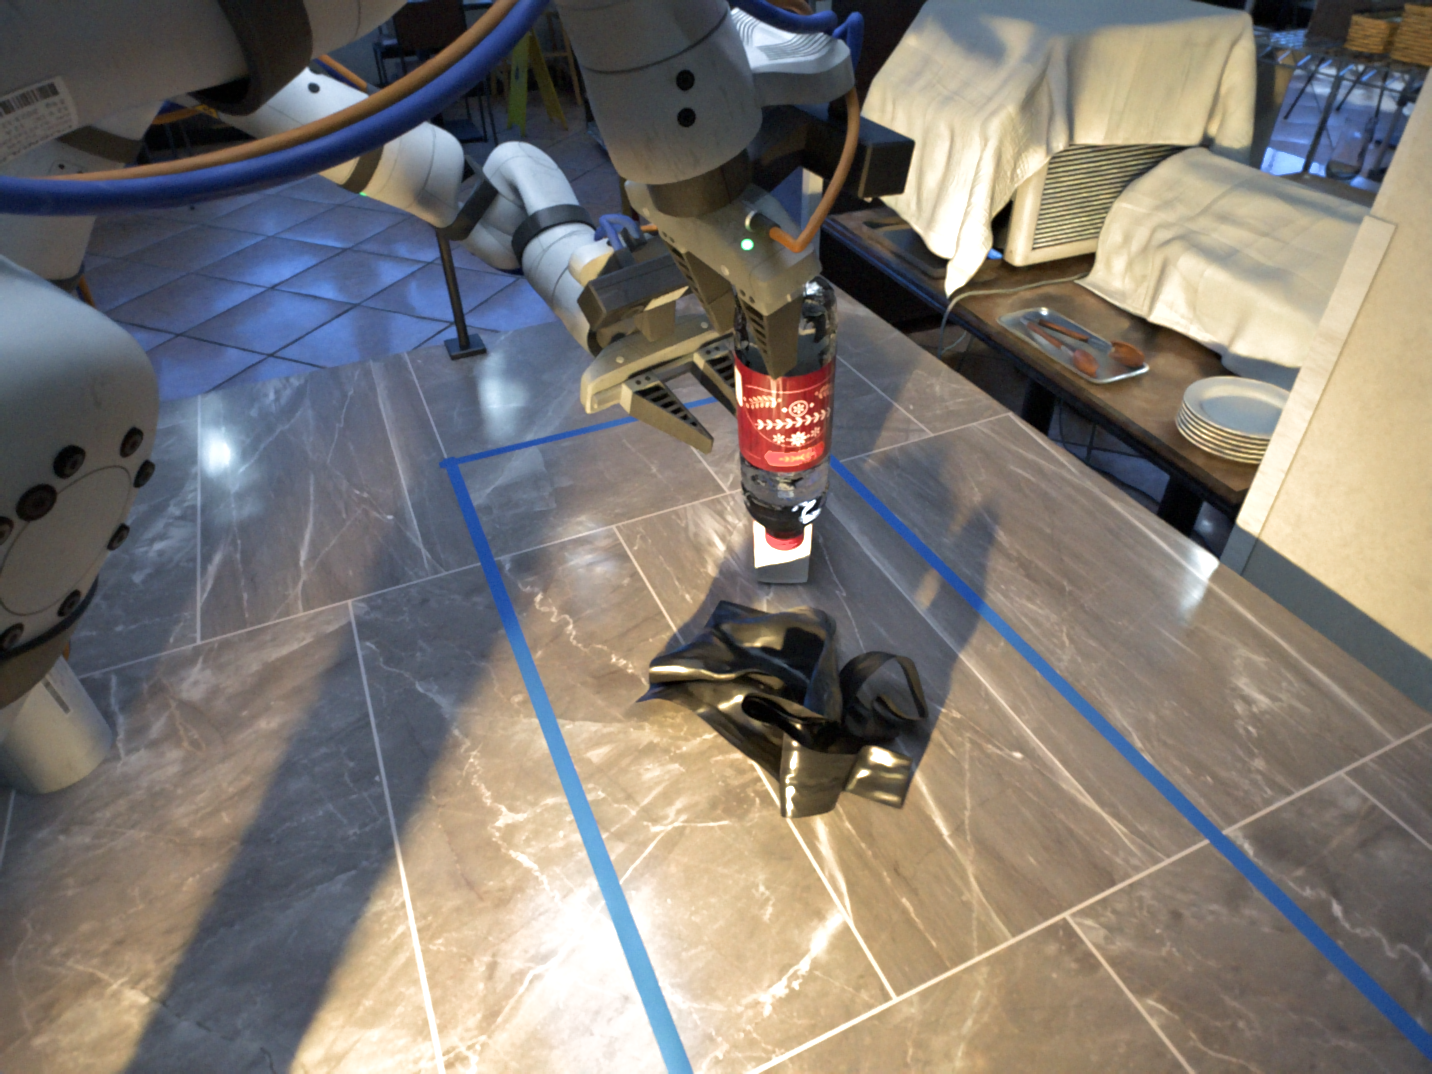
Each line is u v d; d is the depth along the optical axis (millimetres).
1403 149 866
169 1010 682
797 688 863
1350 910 724
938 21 1771
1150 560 1068
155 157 5166
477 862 776
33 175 552
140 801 831
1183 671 930
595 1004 680
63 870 777
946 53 1731
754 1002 679
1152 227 1620
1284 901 731
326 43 253
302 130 221
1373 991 674
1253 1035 652
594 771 848
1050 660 946
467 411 1373
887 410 1349
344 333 3293
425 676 947
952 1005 674
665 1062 647
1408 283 892
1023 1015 667
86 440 180
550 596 1041
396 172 683
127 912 745
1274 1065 636
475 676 946
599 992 687
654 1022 669
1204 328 1502
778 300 426
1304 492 1058
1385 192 891
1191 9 1692
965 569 1063
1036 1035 656
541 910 740
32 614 193
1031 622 991
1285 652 947
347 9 246
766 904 740
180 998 689
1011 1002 675
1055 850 773
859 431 1305
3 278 176
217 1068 649
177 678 952
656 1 353
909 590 1036
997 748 859
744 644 910
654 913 736
